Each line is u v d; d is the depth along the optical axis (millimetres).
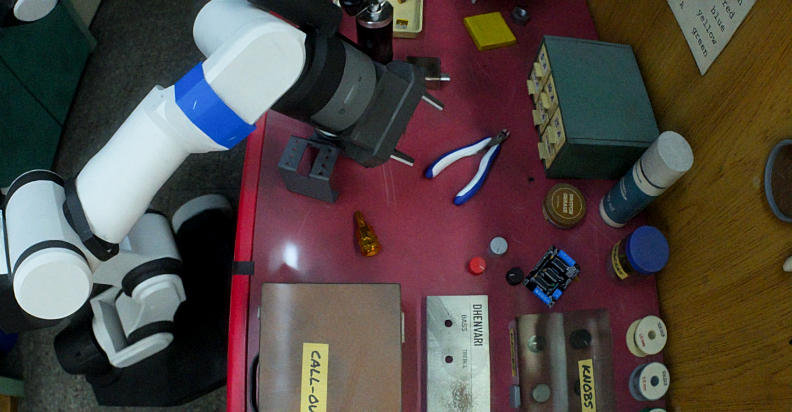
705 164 499
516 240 645
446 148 693
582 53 635
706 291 494
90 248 344
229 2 377
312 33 404
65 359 1031
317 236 644
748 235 414
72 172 1616
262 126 704
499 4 804
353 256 635
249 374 576
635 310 609
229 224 1429
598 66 628
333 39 411
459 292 619
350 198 664
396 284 546
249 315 604
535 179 678
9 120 1272
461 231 649
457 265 632
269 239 641
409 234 646
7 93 1239
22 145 1368
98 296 1111
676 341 555
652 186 523
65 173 1615
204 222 1324
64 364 1033
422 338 597
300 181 615
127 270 813
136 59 1813
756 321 388
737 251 434
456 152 671
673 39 542
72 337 1046
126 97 1740
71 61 1648
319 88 403
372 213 656
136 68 1795
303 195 665
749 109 400
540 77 679
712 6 433
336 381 506
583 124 590
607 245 643
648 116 600
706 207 500
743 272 420
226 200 1449
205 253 1313
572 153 604
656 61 597
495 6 802
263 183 671
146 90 1750
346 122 450
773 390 339
